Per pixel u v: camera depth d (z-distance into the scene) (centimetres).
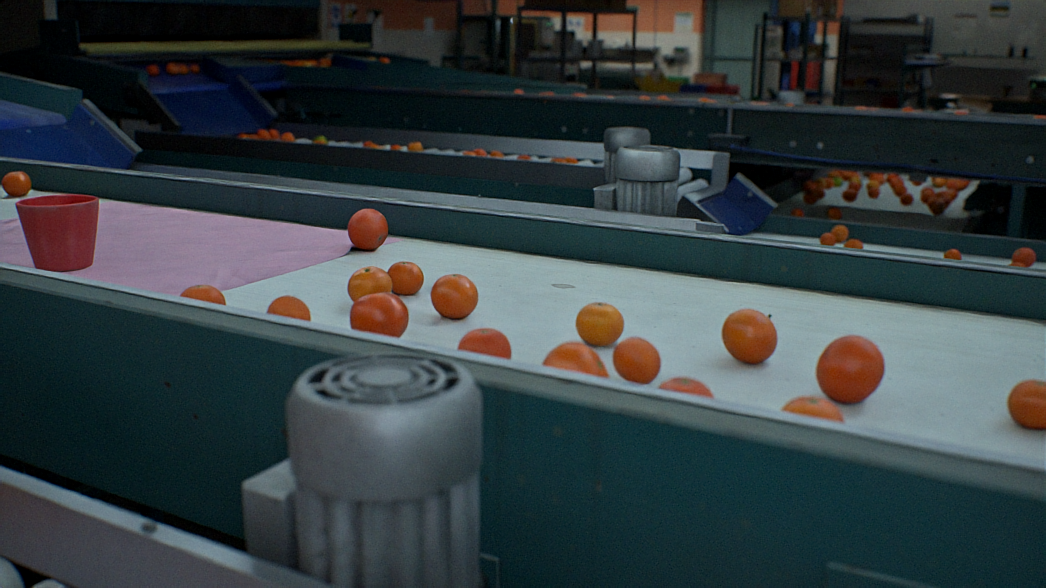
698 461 73.7
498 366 85.4
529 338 110.8
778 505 71.2
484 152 367.9
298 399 66.1
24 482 81.0
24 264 143.0
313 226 172.8
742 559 73.6
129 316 102.6
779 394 94.2
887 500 67.2
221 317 99.2
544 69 1180.2
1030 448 82.1
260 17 628.4
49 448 115.2
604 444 77.4
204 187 186.4
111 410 107.7
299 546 69.7
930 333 113.9
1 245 155.5
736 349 101.3
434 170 337.8
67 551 76.8
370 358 73.8
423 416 63.9
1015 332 114.5
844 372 89.3
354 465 63.4
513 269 142.8
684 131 386.0
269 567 68.7
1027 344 110.1
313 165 364.0
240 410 97.3
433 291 116.8
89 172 202.1
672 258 142.6
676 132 388.2
